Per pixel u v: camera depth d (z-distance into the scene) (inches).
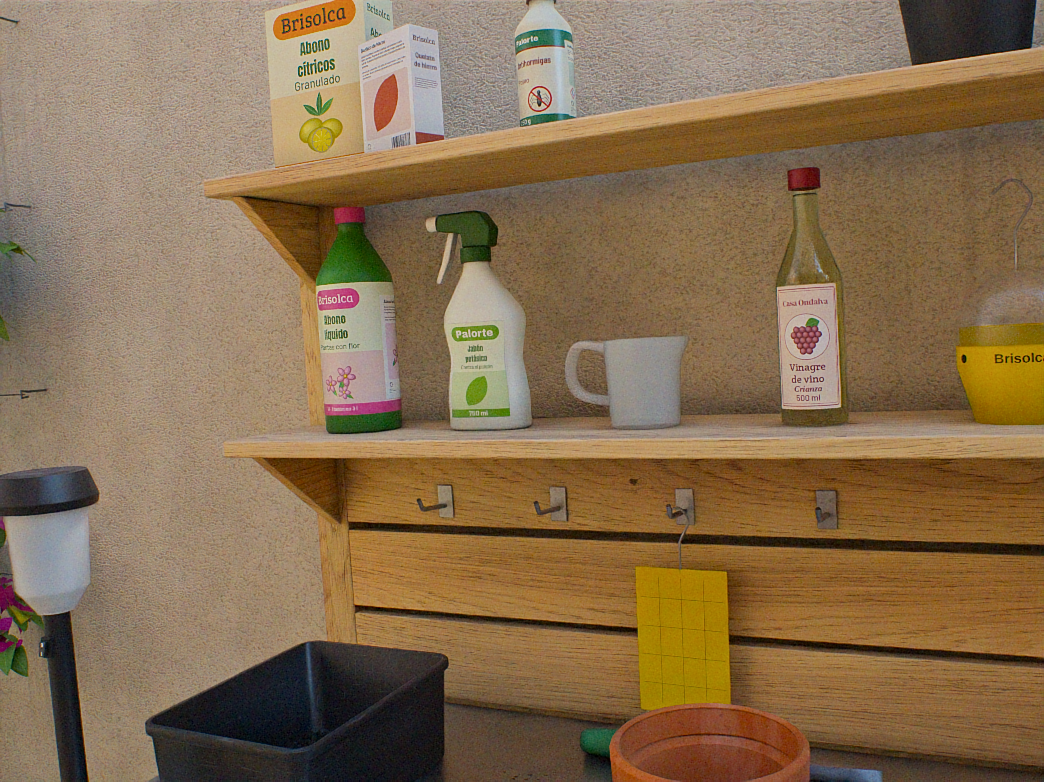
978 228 37.16
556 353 45.29
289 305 51.77
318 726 43.19
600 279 44.05
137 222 56.09
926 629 36.77
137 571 58.44
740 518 39.56
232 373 53.87
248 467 53.93
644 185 42.80
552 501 43.04
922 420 34.52
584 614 42.95
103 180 57.02
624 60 42.71
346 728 33.36
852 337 39.53
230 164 52.74
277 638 54.06
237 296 53.27
